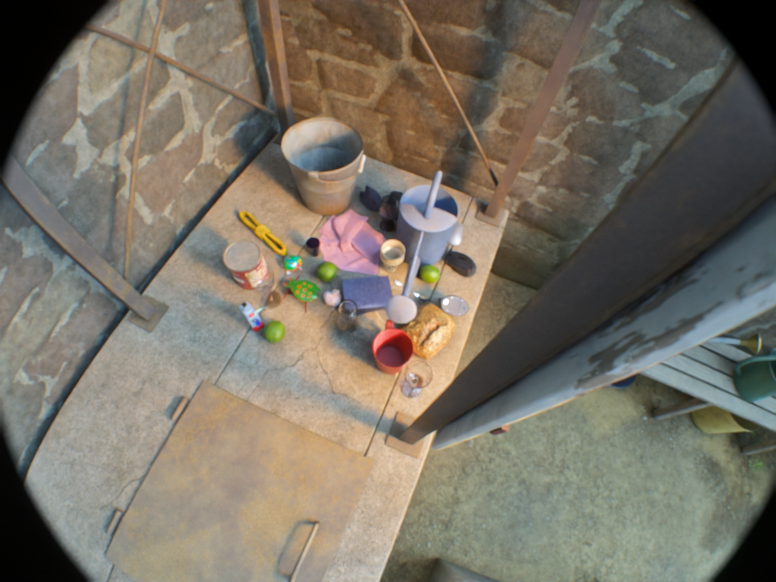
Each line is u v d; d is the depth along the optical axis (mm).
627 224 154
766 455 1711
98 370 995
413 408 1054
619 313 221
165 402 983
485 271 1295
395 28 1123
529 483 1570
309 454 962
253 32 1185
